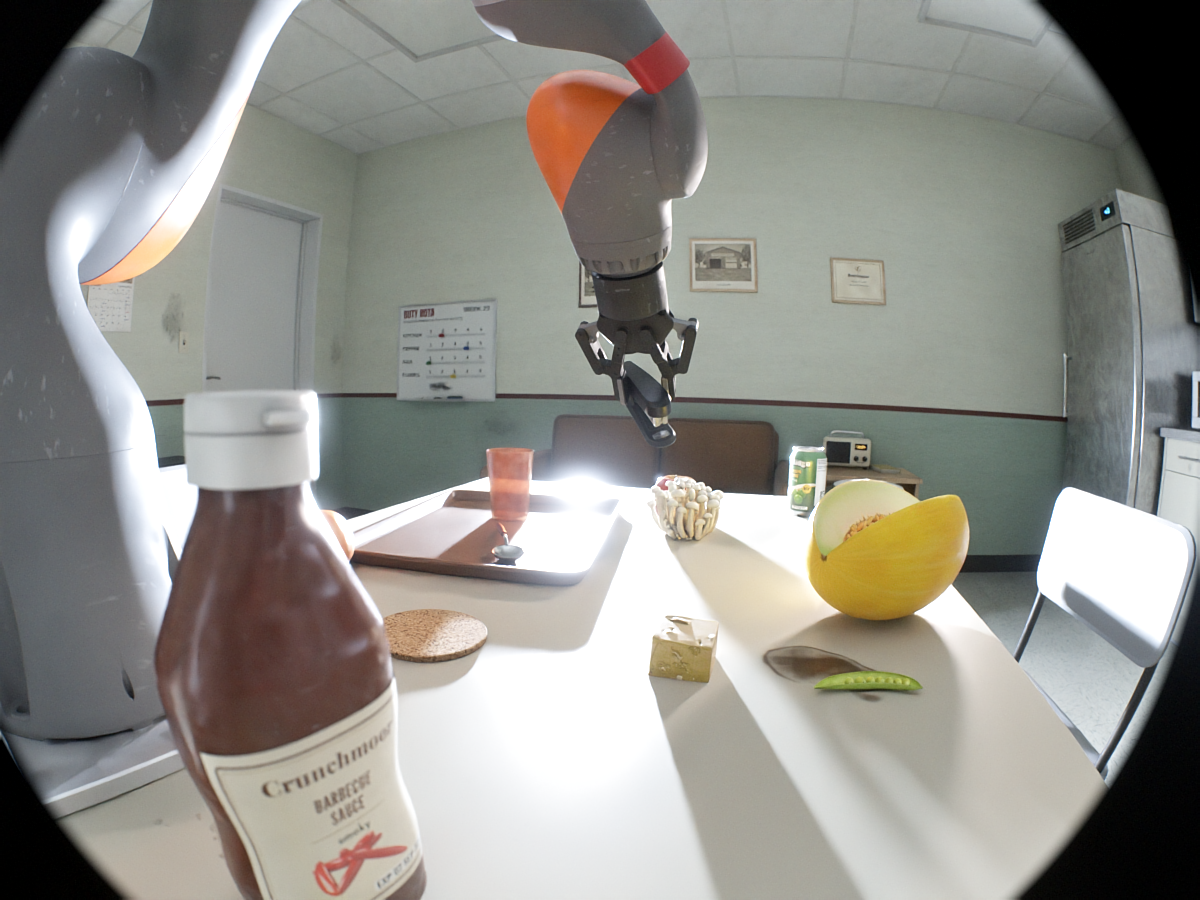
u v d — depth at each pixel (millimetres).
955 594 502
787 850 199
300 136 3079
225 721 113
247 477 126
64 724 188
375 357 3713
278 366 3397
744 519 907
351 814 143
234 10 228
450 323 3487
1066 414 2175
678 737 311
